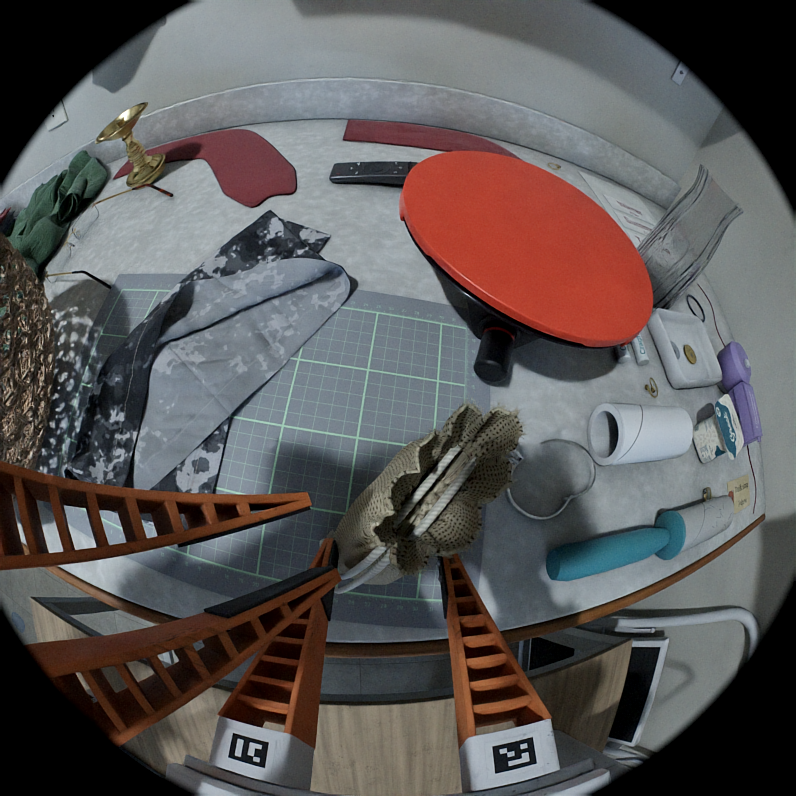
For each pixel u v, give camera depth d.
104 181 0.331
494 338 0.242
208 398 0.227
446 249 0.191
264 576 0.196
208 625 0.058
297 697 0.073
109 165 0.367
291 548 0.205
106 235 0.293
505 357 0.237
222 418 0.226
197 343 0.243
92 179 0.313
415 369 0.263
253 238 0.289
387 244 0.313
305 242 0.301
